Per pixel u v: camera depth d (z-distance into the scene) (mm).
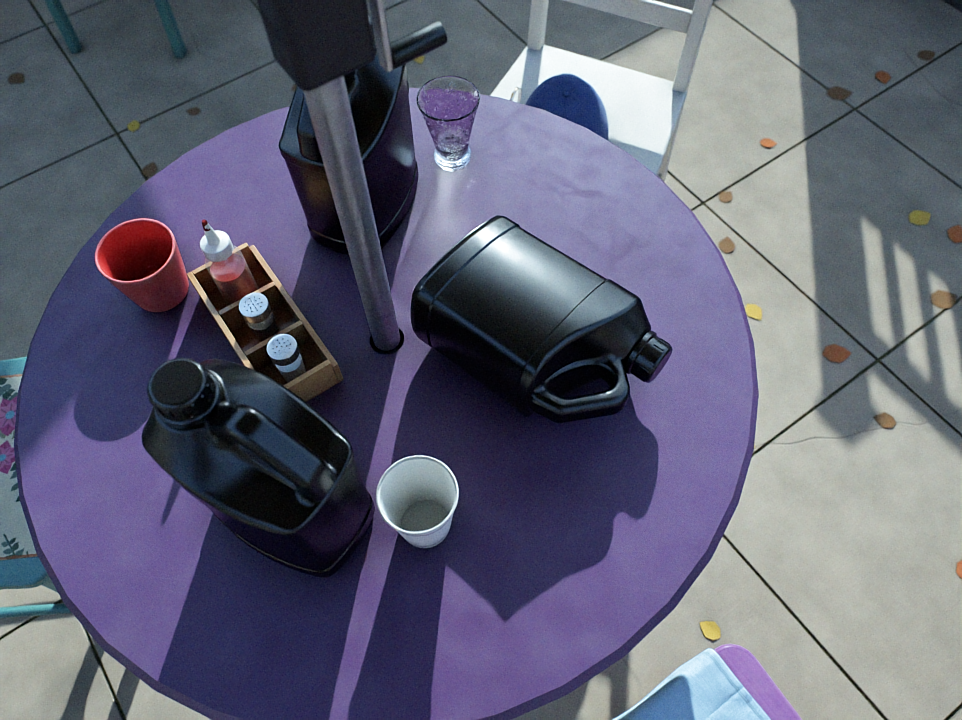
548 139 1242
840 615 1586
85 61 2456
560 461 974
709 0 1518
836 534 1667
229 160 1236
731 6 2515
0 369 1386
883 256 2020
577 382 992
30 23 2553
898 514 1686
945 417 1795
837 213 2092
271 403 781
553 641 870
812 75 2352
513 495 954
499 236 990
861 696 1511
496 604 891
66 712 1529
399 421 1006
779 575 1628
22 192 2194
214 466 744
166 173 1225
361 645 872
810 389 1837
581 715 1506
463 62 2415
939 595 1601
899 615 1583
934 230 2057
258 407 770
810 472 1737
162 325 1086
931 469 1734
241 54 2456
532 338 903
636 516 938
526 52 1760
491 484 962
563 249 1135
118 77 2417
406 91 1035
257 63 2434
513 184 1198
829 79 2342
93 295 1114
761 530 1675
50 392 1038
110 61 2453
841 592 1608
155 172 2218
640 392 1019
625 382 928
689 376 1029
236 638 879
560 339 898
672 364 1038
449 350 978
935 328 1911
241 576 913
